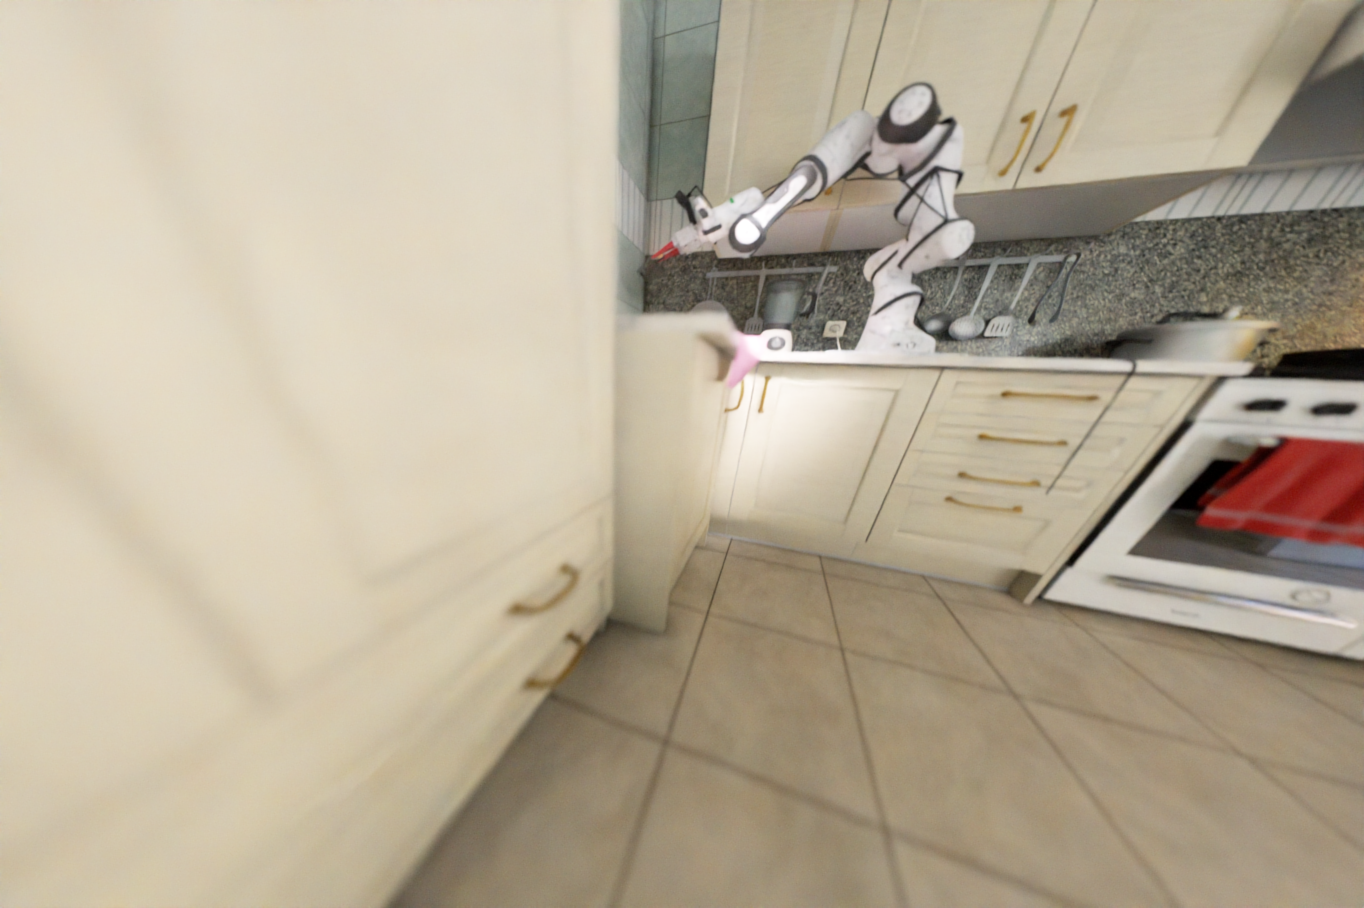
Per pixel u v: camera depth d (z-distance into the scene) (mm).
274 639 183
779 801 450
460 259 235
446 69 201
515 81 244
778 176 908
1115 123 697
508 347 292
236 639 169
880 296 839
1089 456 747
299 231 160
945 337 1177
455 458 267
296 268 162
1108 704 625
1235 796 486
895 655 715
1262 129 644
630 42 998
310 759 215
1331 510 604
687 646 708
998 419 774
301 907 234
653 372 496
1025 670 694
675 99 1152
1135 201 799
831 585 961
